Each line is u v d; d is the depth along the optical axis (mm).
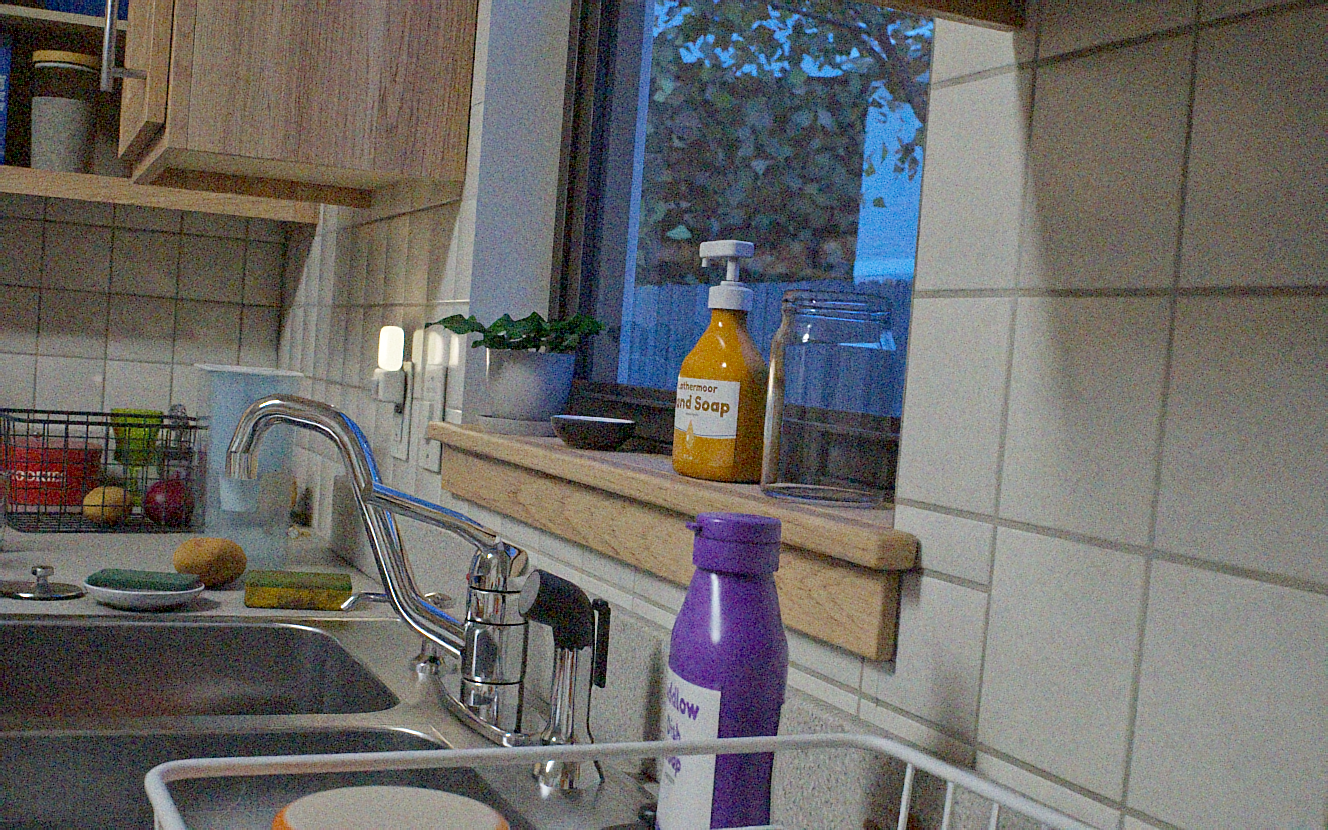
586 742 1004
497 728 1092
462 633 1162
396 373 1754
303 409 1170
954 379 770
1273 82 580
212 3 1476
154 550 1906
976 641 743
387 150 1560
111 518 2040
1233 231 597
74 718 1060
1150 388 638
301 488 2362
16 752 1013
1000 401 734
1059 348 695
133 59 1722
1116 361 658
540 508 1296
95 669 1411
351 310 2085
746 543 698
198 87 1478
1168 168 633
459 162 1592
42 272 2456
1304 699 554
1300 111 567
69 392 2489
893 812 764
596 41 1525
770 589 706
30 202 2438
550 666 1233
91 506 2005
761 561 701
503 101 1559
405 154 1568
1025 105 725
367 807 527
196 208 2256
